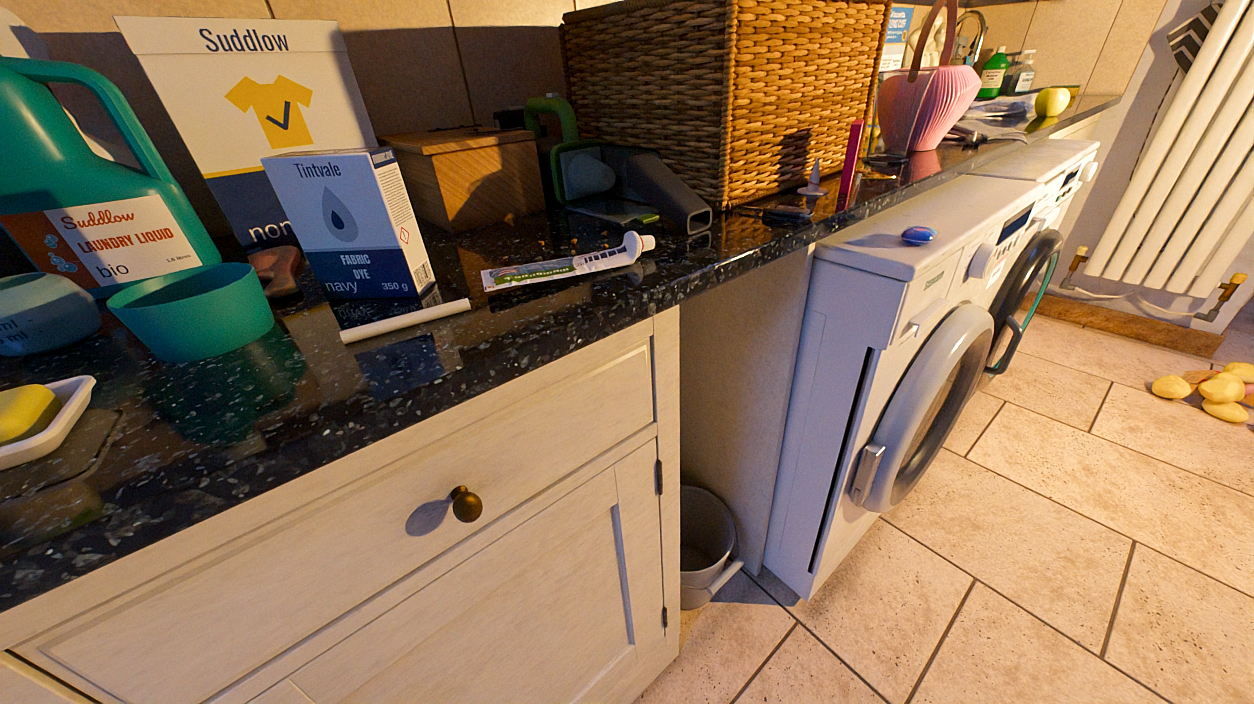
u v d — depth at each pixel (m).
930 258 0.579
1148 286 1.682
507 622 0.522
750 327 0.775
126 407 0.293
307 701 0.374
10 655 0.243
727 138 0.549
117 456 0.252
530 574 0.516
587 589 0.610
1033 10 1.716
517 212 0.642
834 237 0.660
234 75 0.502
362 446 0.285
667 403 0.549
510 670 0.564
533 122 0.713
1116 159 1.701
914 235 0.604
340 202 0.373
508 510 0.445
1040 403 1.540
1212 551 1.065
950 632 0.948
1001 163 1.015
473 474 0.395
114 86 0.426
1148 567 1.041
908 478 0.991
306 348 0.347
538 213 0.658
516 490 0.438
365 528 0.347
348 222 0.382
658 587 0.737
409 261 0.404
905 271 0.563
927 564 1.077
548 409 0.424
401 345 0.343
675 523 0.688
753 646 0.946
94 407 0.295
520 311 0.382
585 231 0.568
